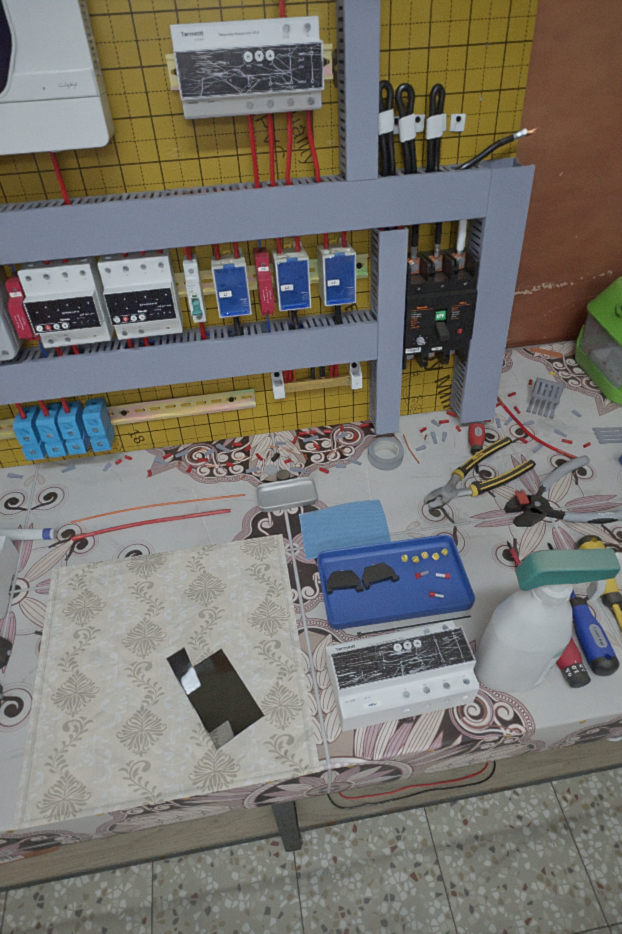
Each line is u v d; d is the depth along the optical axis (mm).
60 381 834
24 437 882
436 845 1250
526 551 847
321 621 779
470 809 1294
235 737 682
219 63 631
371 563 834
